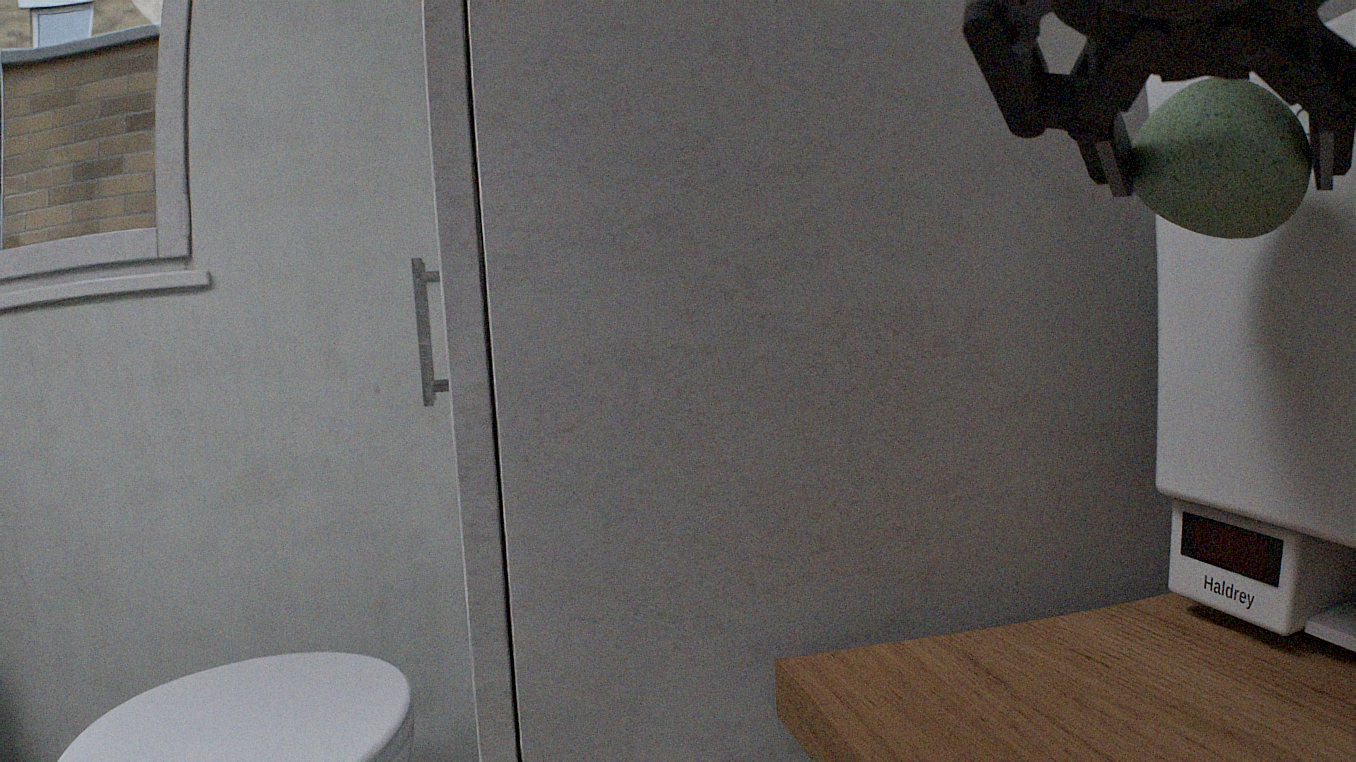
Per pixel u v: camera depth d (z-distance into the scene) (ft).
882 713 1.146
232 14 5.120
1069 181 1.482
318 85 5.296
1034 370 1.503
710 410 1.381
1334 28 0.899
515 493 1.326
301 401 5.472
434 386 3.302
